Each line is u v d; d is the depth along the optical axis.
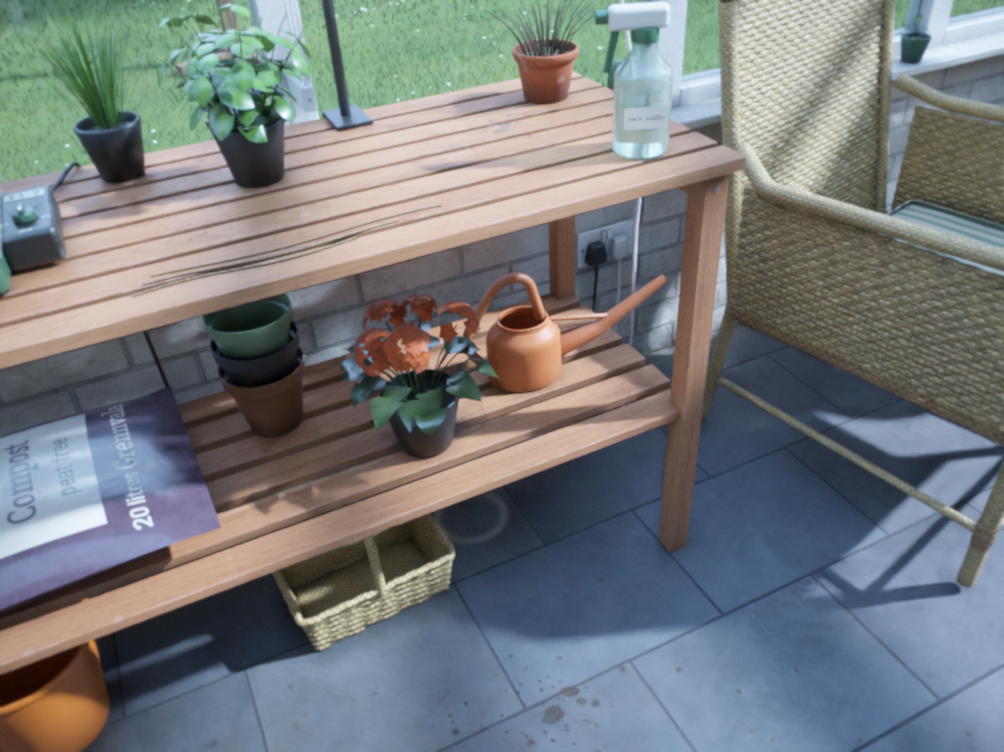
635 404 1.457
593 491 1.783
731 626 1.493
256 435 1.465
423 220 1.063
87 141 1.149
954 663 1.411
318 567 1.615
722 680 1.408
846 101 1.766
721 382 1.831
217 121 1.068
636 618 1.517
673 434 1.480
